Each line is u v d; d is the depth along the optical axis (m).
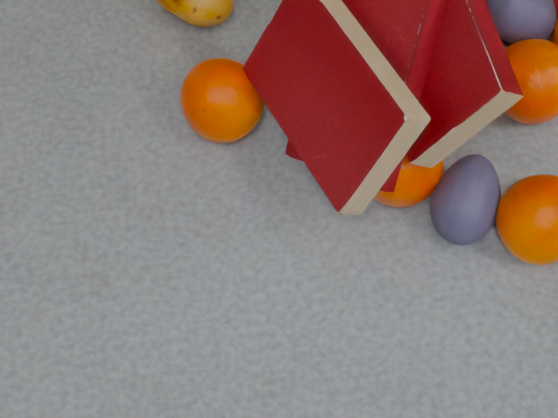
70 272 1.051
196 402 0.991
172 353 1.013
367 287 1.041
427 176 1.027
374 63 0.966
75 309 1.034
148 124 1.126
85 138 1.119
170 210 1.080
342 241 1.063
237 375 1.003
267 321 1.026
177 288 1.042
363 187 0.975
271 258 1.056
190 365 1.007
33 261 1.057
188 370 1.005
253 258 1.056
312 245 1.062
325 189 1.000
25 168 1.103
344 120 0.981
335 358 1.009
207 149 1.112
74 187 1.093
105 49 1.169
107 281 1.046
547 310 1.029
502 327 1.022
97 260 1.056
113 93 1.143
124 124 1.126
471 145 1.111
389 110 0.942
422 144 0.994
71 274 1.050
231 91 1.058
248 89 1.067
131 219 1.076
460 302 1.033
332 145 0.992
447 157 1.105
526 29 1.091
